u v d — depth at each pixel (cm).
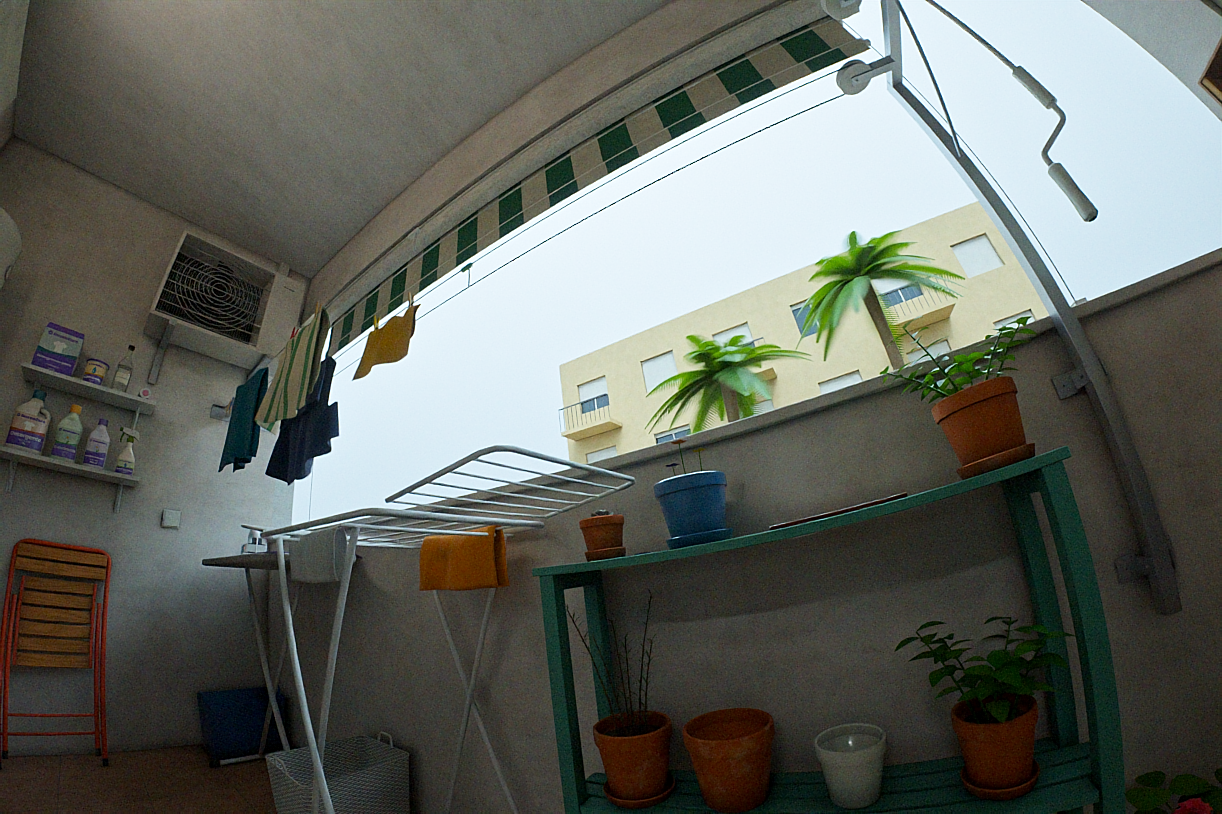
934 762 43.3
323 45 135.0
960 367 56.3
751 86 111.2
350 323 216.0
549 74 166.3
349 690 127.9
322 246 240.6
